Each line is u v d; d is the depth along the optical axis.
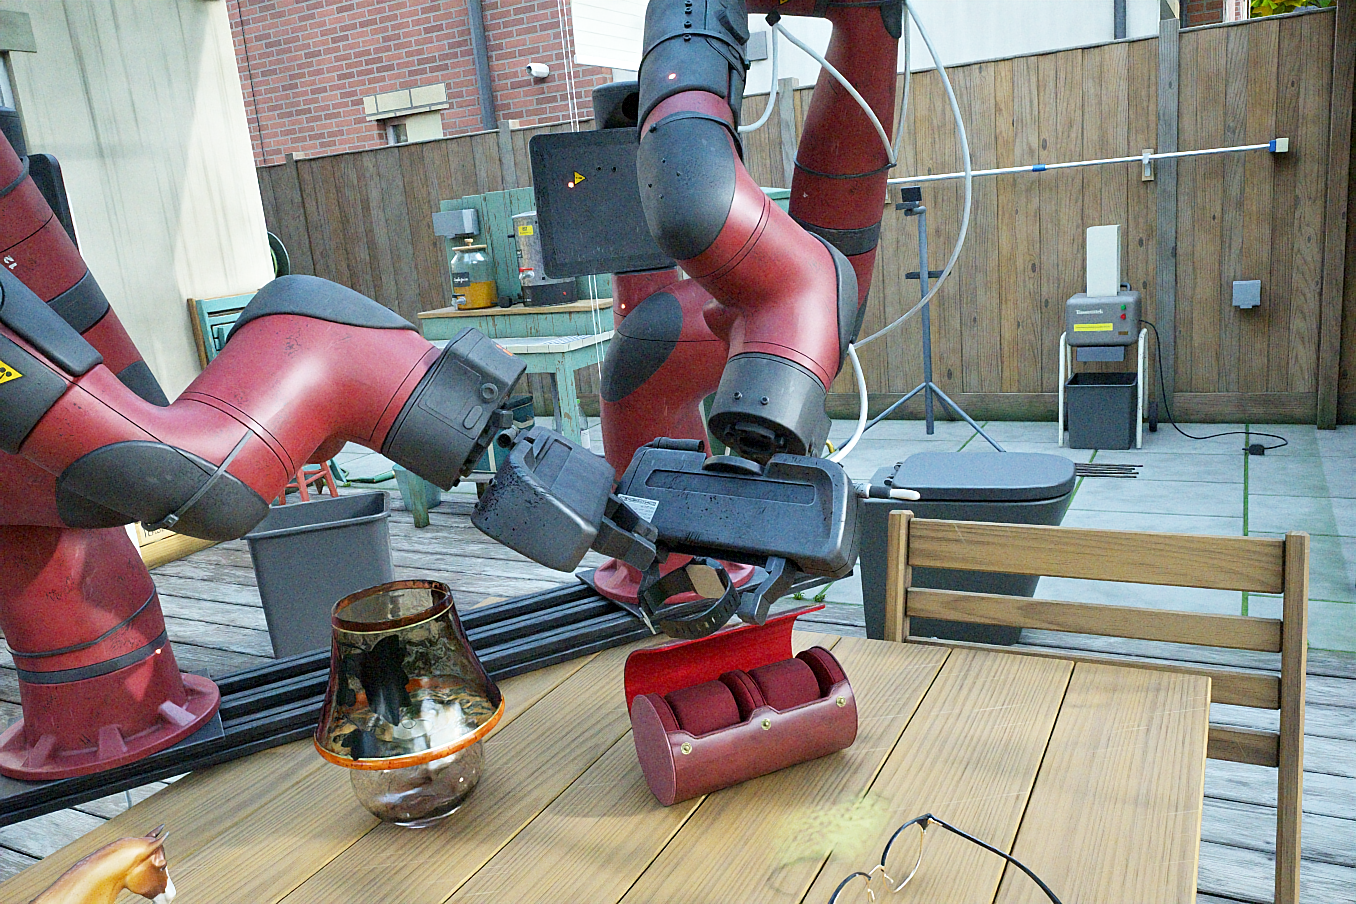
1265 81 4.628
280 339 0.674
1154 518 3.797
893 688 1.092
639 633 1.274
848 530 0.727
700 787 0.896
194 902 0.844
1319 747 2.260
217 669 3.249
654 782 0.930
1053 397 5.373
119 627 1.022
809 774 0.945
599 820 0.905
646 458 0.829
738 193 0.771
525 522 0.651
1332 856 1.912
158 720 1.057
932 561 1.223
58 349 0.590
